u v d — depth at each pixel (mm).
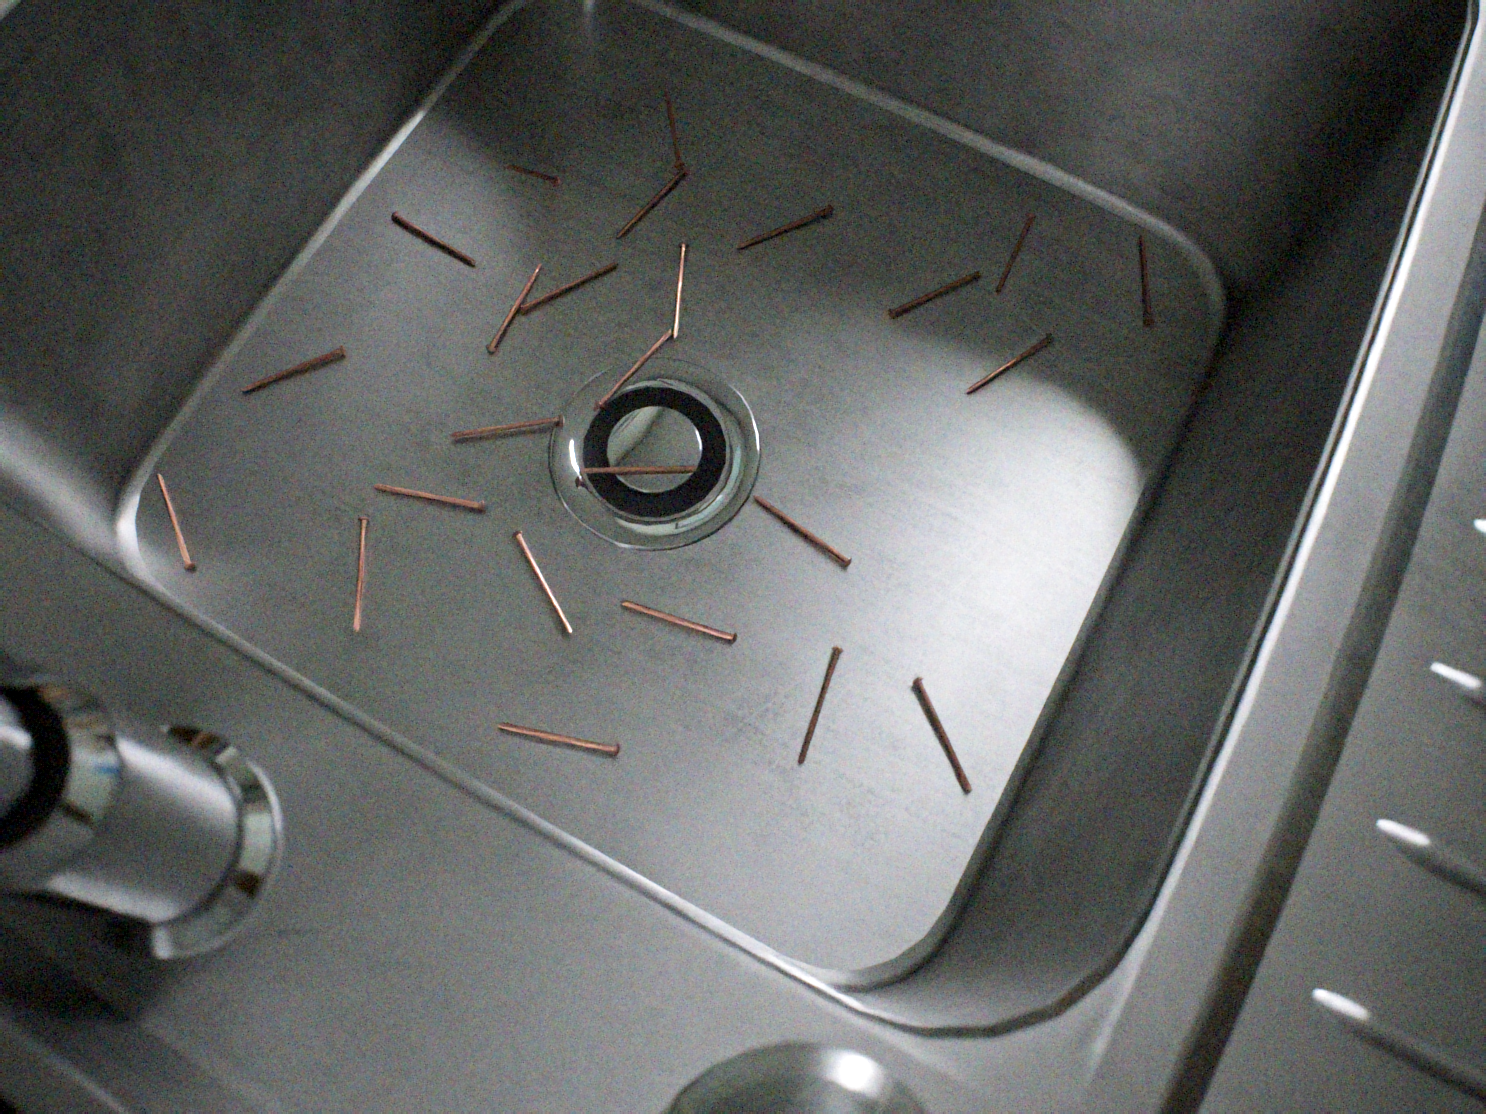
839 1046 275
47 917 283
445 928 284
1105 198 606
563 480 553
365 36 564
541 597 536
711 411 567
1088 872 346
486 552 543
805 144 618
